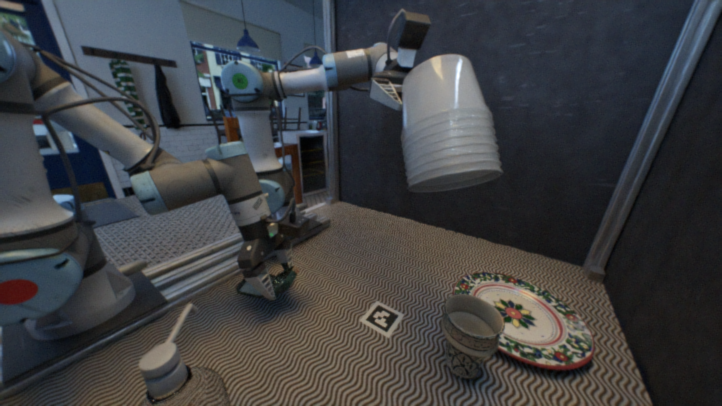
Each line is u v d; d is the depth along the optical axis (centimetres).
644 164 48.9
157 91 312.2
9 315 25.6
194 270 54.8
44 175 27.8
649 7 45.1
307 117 554.8
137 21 292.7
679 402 28.8
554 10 52.5
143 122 310.5
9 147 24.4
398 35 38.3
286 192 59.4
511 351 37.2
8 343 36.1
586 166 56.6
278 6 440.6
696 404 26.7
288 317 45.8
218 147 37.9
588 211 58.7
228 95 46.1
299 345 40.3
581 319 43.1
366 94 84.9
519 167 64.5
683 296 33.1
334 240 74.0
